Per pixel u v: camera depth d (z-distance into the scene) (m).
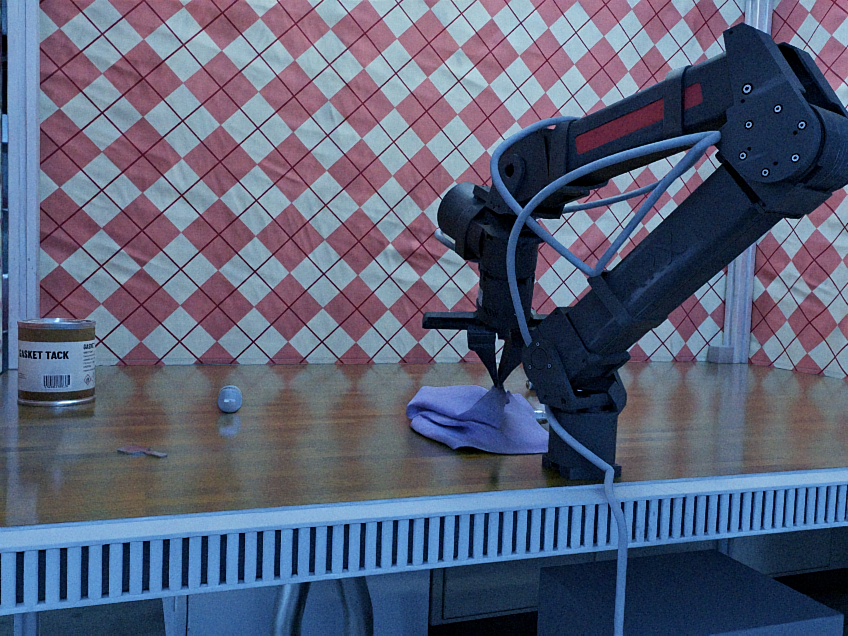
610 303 0.642
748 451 0.818
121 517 0.535
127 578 0.512
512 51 1.509
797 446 0.853
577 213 1.589
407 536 0.576
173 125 1.306
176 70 1.301
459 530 0.592
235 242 1.359
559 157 0.680
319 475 0.660
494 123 1.508
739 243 0.587
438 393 0.883
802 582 2.403
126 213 1.293
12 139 1.185
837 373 1.500
